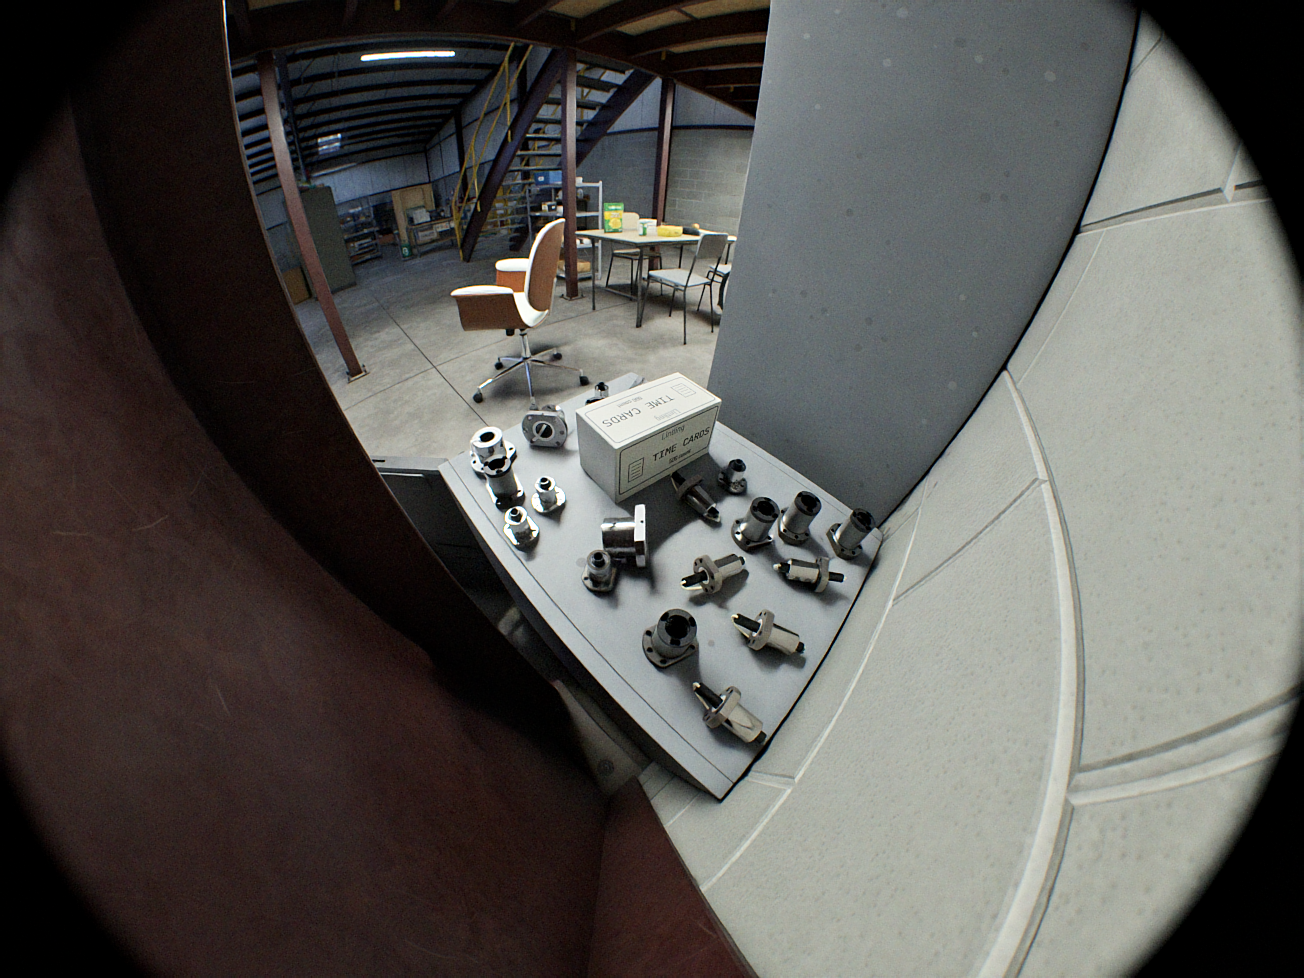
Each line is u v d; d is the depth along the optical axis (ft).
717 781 0.848
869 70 0.586
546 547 1.424
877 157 0.833
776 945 0.200
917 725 0.400
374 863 0.236
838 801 0.414
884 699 0.563
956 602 0.548
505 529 1.432
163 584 0.191
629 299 10.507
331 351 8.128
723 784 0.841
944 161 0.656
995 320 0.856
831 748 0.595
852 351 1.450
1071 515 0.303
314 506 0.752
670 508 1.606
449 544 2.726
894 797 0.311
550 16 3.650
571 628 1.195
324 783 0.282
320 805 0.243
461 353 7.507
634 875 0.638
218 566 0.327
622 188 18.981
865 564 1.426
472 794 0.669
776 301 1.609
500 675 1.972
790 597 1.313
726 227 16.141
